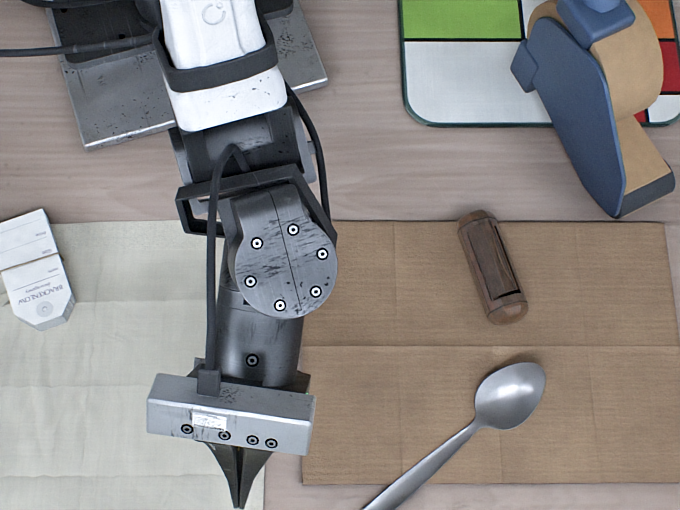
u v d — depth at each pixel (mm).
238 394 540
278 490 728
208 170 591
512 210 814
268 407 534
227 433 535
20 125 824
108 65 833
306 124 627
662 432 749
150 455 732
